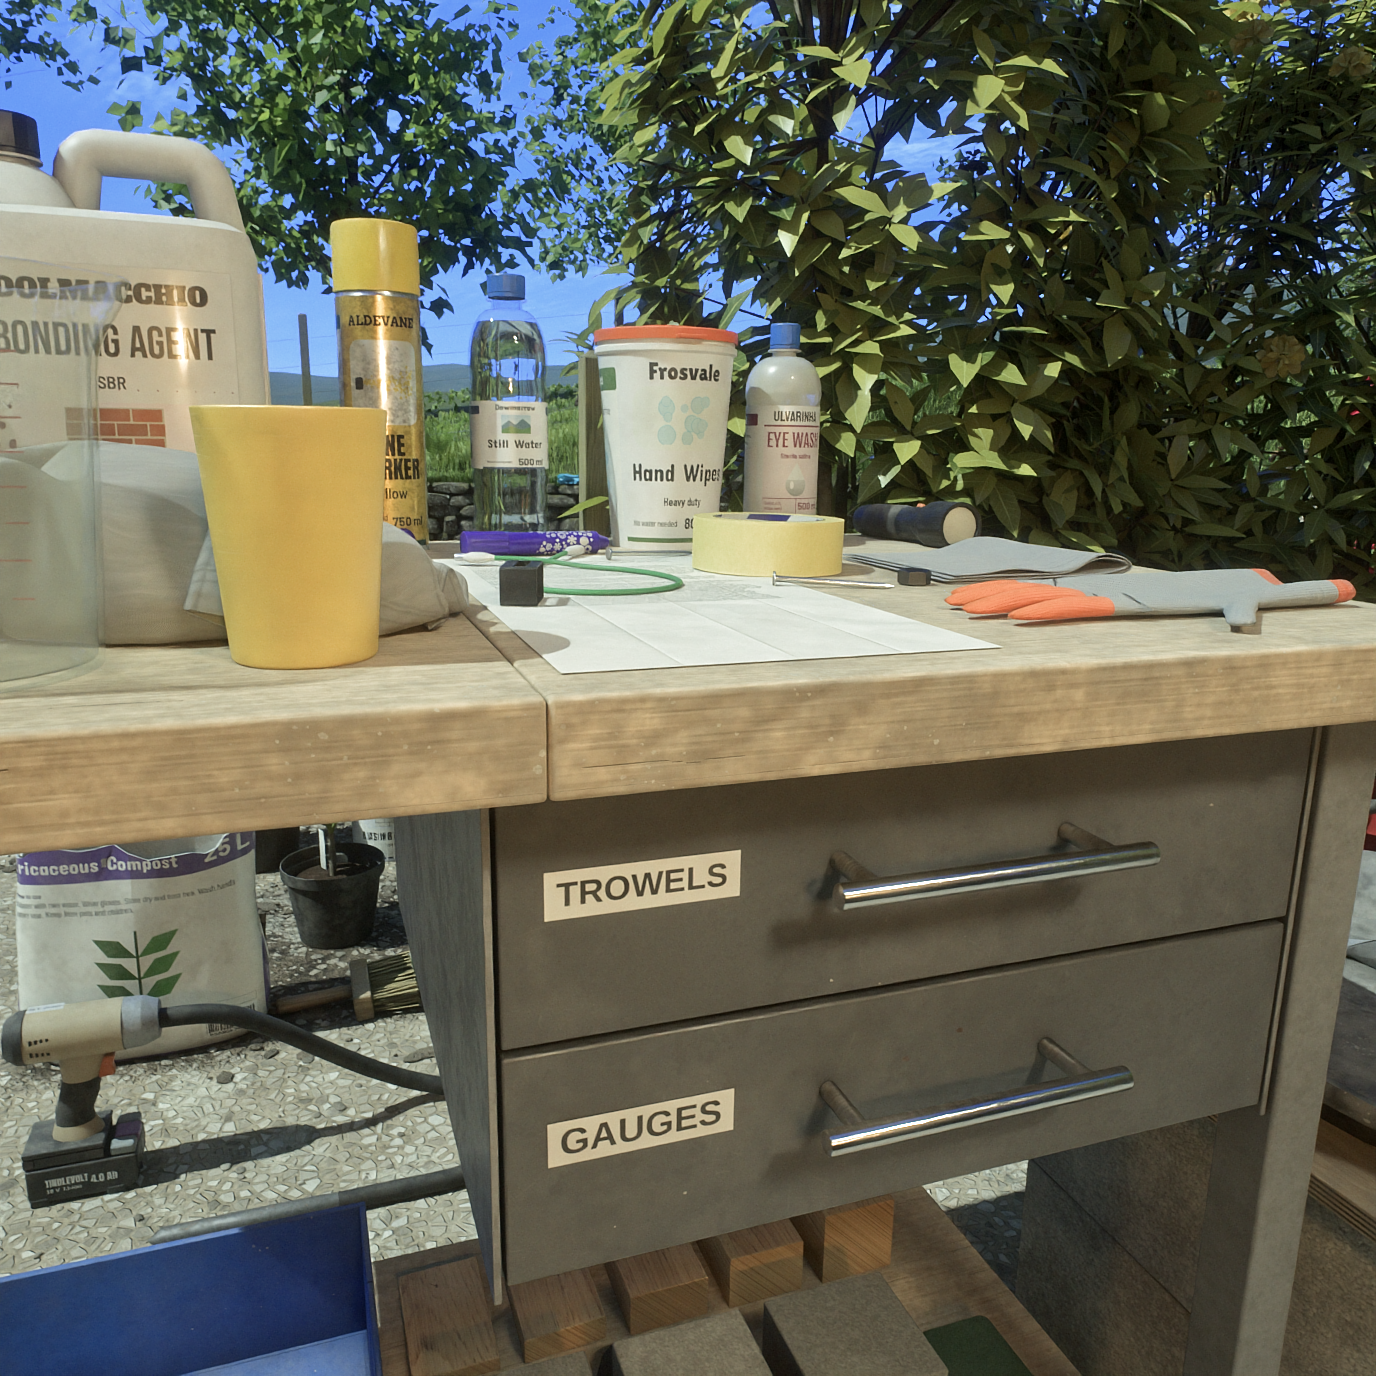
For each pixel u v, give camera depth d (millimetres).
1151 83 2012
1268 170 2776
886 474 1868
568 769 396
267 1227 858
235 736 354
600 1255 510
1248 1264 669
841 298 1827
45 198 697
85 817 345
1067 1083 532
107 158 726
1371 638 530
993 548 827
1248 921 608
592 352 2064
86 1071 1350
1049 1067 581
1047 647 495
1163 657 479
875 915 521
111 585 451
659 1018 494
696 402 869
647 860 474
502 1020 468
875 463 1883
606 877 469
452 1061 600
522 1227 493
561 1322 903
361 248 799
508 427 861
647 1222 515
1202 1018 612
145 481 481
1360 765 605
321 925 2008
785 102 1743
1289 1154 656
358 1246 888
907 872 522
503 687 402
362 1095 1583
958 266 1874
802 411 949
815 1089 532
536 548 832
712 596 633
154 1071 1635
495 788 388
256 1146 1467
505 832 450
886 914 523
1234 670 493
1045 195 1873
